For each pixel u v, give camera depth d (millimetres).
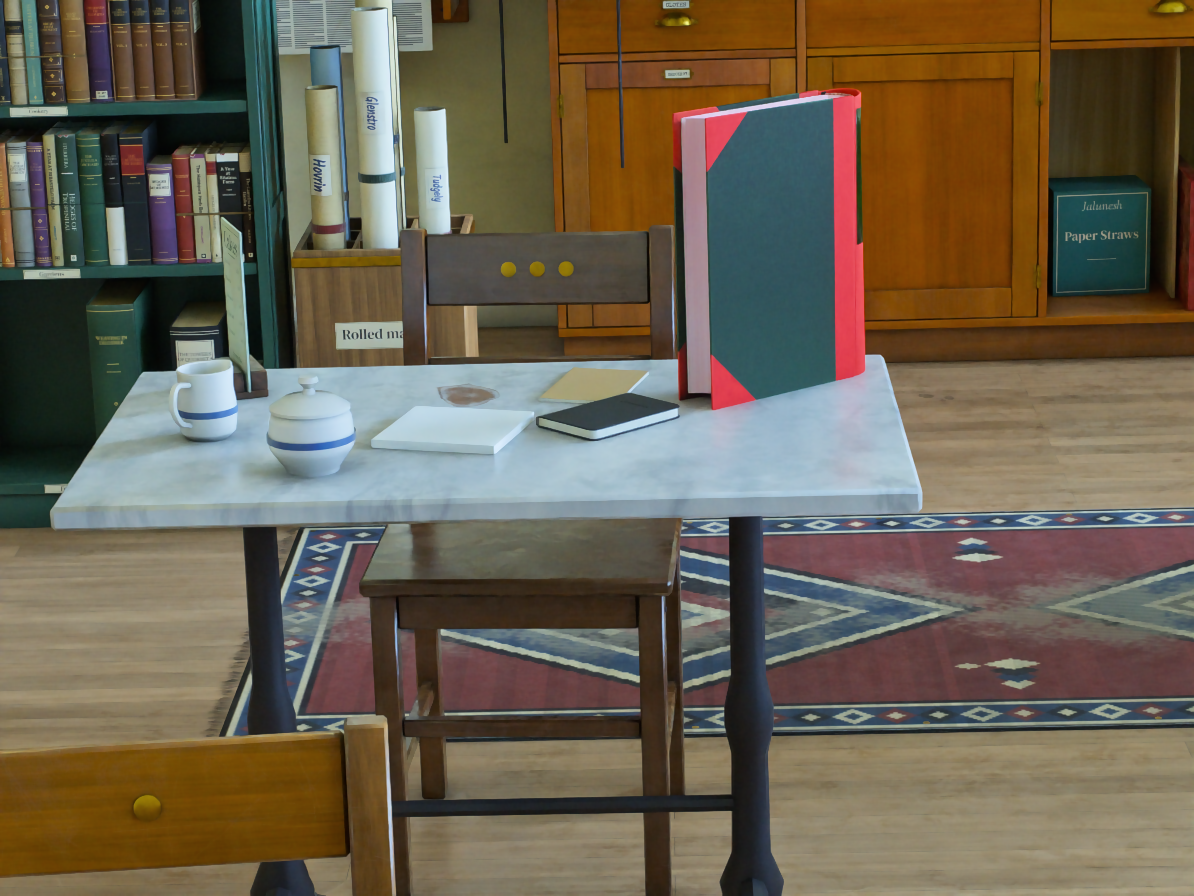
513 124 7003
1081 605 5058
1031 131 6496
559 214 6570
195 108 5446
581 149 6530
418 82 6981
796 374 3673
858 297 3714
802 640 4933
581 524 4052
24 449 5877
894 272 6596
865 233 6573
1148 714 4566
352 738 2344
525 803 3689
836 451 3415
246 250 5530
